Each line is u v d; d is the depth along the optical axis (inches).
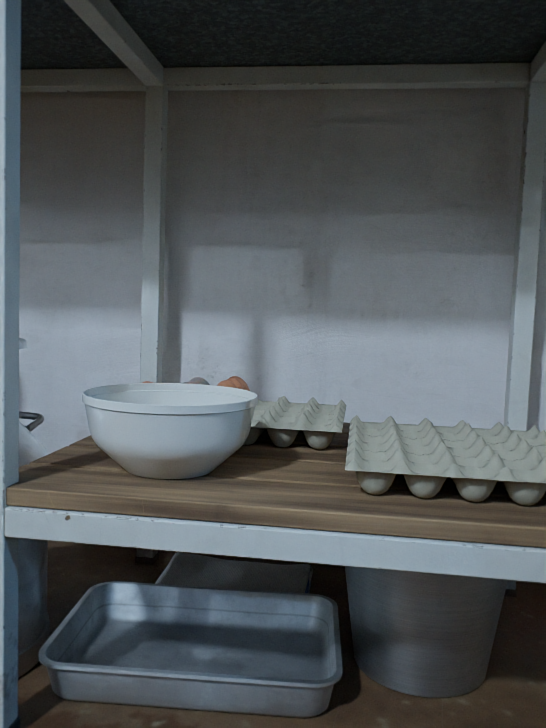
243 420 27.99
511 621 39.11
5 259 25.16
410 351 45.34
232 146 45.90
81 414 48.93
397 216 44.76
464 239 44.29
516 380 41.50
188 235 46.80
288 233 45.84
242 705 28.99
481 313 44.51
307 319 46.12
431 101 43.90
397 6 33.39
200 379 41.05
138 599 37.52
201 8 34.40
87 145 47.29
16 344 26.25
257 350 46.77
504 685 32.28
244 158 45.85
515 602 41.73
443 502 26.06
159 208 43.74
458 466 27.06
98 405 26.72
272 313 46.42
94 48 40.32
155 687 29.09
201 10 34.63
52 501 25.75
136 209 47.17
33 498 25.85
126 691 29.26
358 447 29.40
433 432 32.64
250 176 45.89
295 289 46.08
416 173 44.38
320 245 45.61
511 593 42.48
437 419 45.45
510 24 34.99
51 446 49.44
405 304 45.14
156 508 25.20
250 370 46.95
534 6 32.87
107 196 47.38
